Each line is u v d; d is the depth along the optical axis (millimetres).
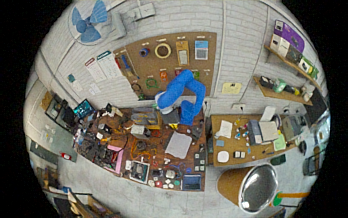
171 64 650
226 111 1120
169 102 481
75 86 821
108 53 543
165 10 316
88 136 1034
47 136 714
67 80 688
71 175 1374
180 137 860
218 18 323
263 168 590
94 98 1076
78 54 447
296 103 656
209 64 614
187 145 815
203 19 351
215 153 927
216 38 434
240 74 647
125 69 685
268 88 515
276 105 842
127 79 783
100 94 1000
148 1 248
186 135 870
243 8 197
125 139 961
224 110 1107
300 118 754
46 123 738
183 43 482
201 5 269
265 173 552
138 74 737
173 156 811
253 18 226
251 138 878
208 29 405
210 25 378
